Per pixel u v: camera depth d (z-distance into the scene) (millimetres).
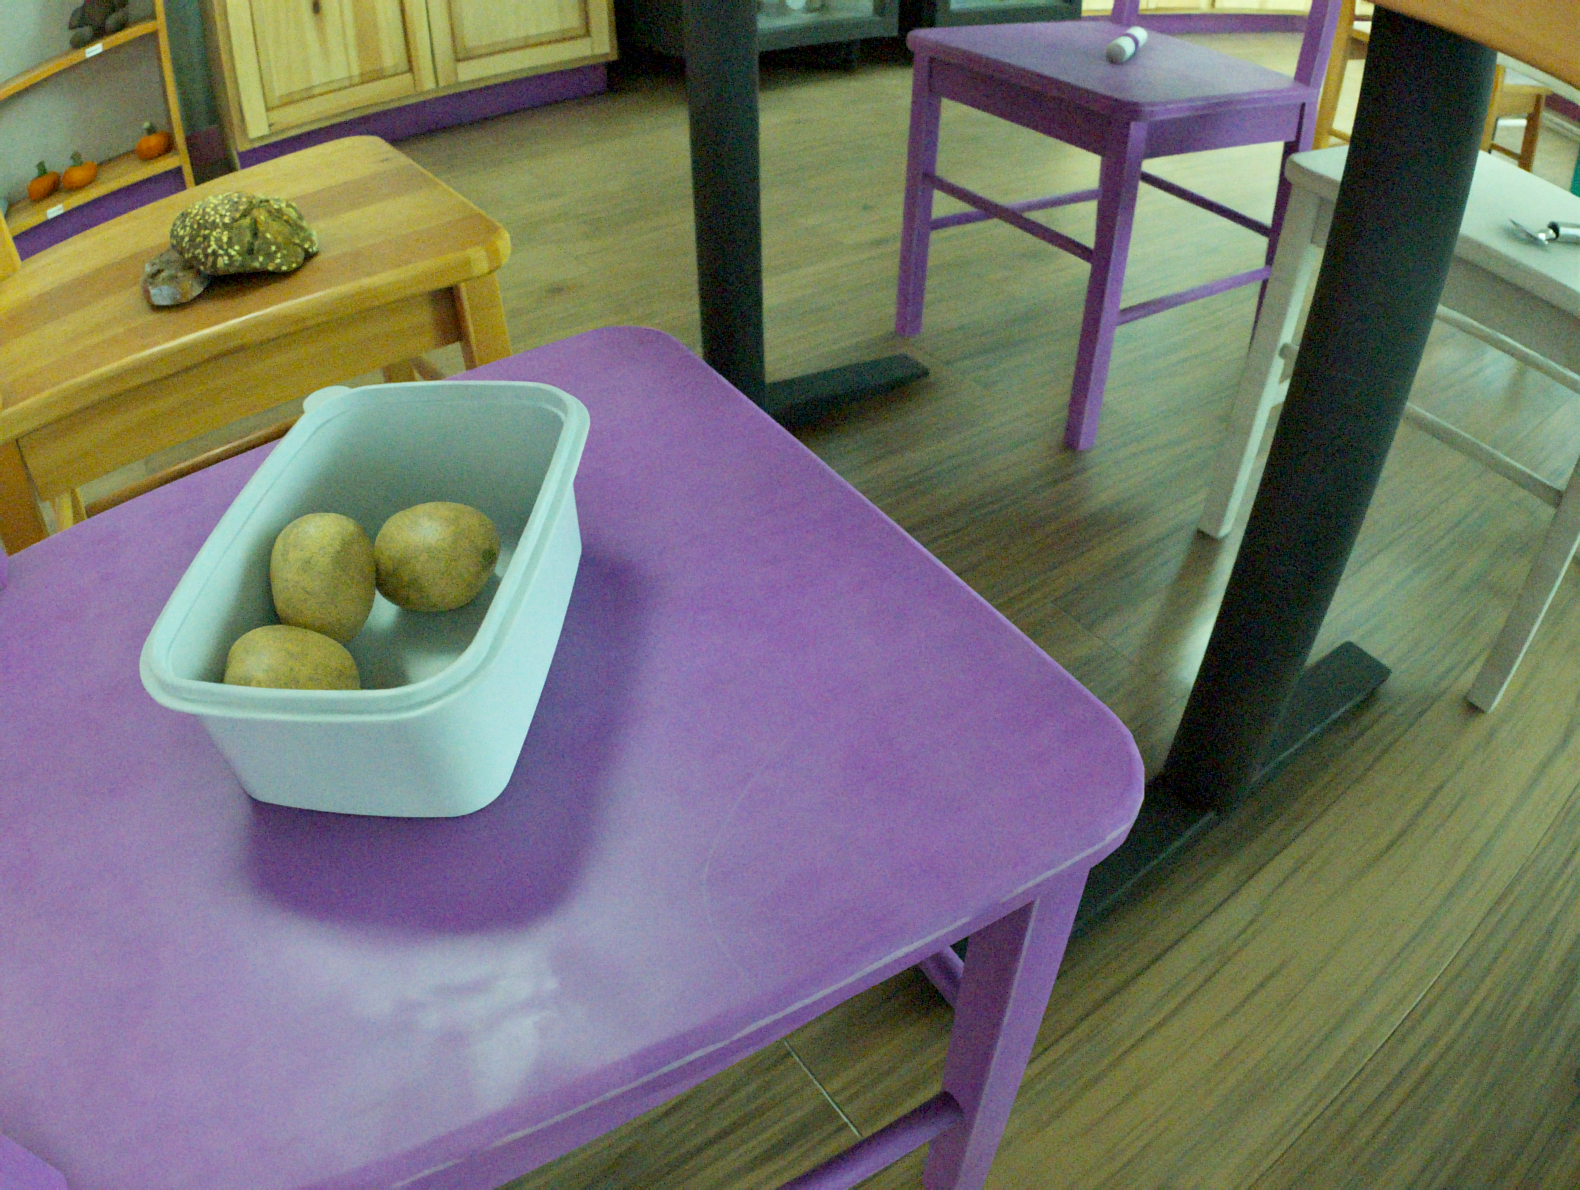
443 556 378
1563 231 809
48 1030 256
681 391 537
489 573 400
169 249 690
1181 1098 697
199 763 343
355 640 393
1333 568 662
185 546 439
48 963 275
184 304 646
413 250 693
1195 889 836
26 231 1990
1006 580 1134
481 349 752
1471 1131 650
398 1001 280
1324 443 603
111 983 273
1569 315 760
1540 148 3060
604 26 2520
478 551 390
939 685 380
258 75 2056
